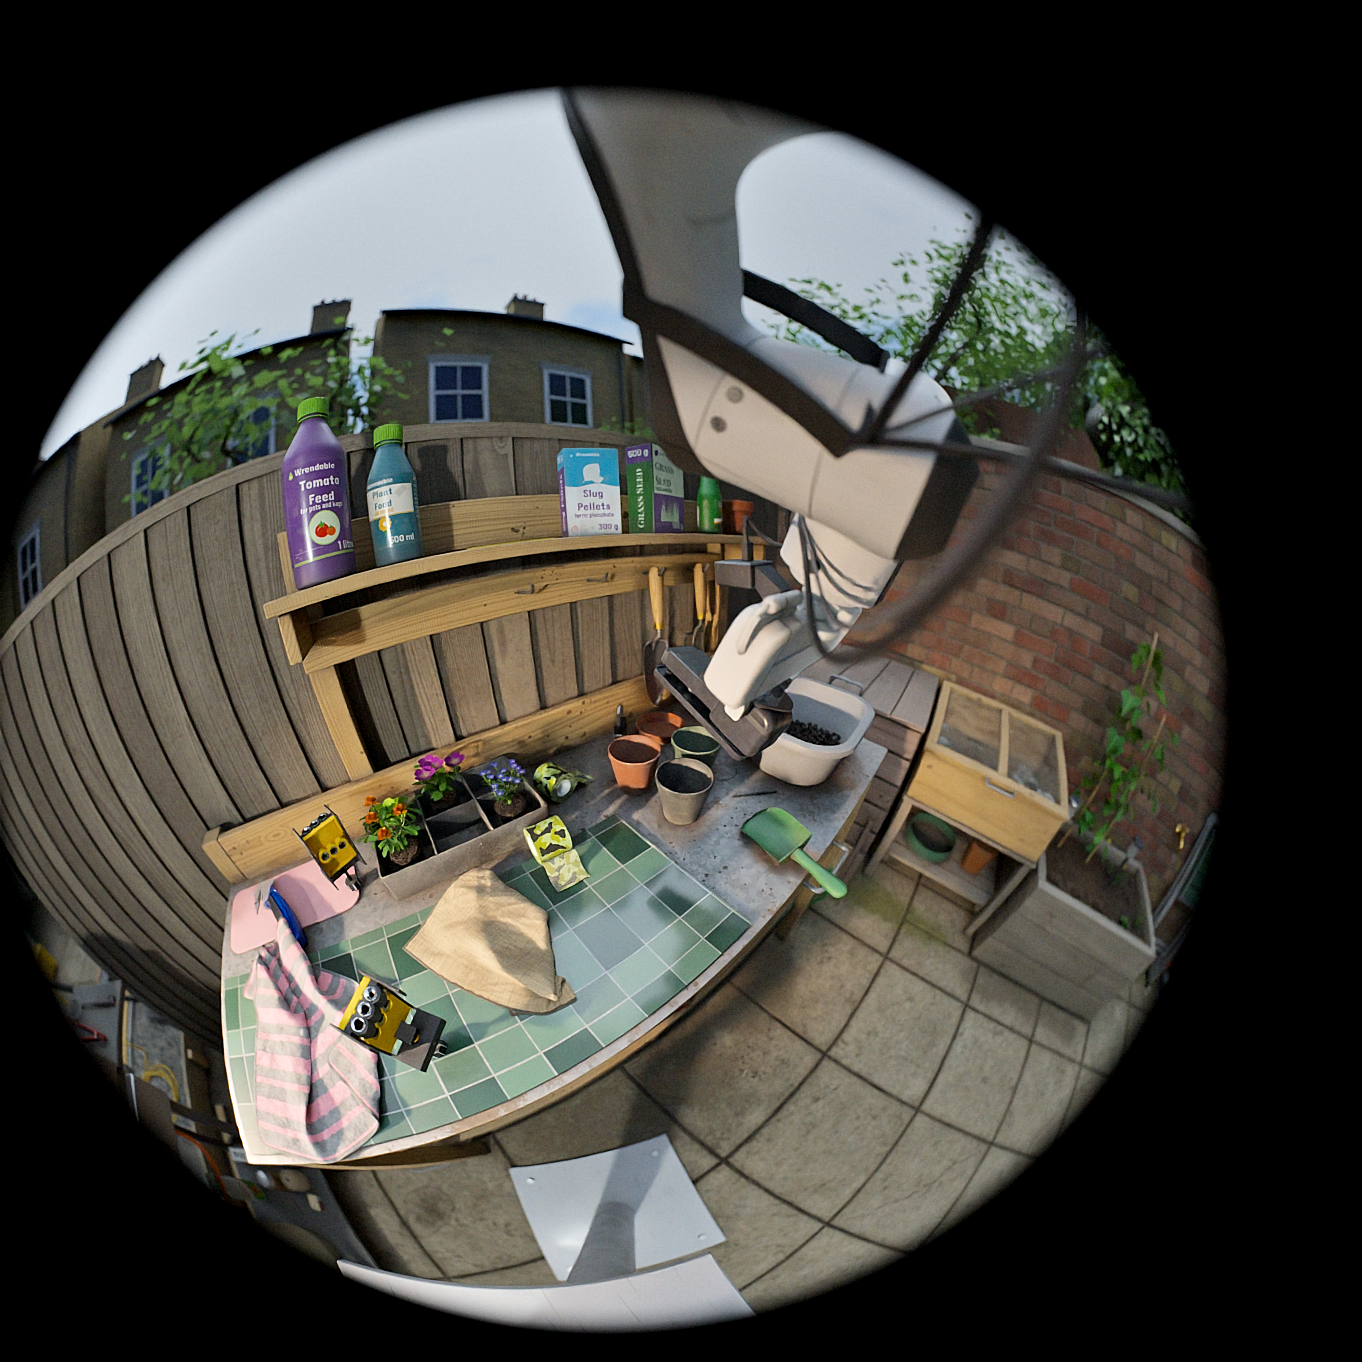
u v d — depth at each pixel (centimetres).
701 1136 46.4
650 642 73.9
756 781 61.5
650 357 11.3
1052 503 42.5
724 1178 31.7
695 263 5.5
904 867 117.3
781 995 84.5
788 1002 81.5
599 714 76.6
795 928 106.7
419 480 44.8
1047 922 39.5
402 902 40.6
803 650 27.0
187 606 26.5
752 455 13.1
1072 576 45.8
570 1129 51.2
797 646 25.8
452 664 60.4
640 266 6.1
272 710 41.5
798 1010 77.9
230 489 25.2
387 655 52.6
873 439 7.9
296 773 46.8
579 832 53.7
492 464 50.4
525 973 30.7
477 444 47.5
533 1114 55.3
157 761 26.6
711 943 35.1
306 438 21.9
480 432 46.3
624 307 8.6
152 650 23.3
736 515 68.8
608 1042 25.4
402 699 56.7
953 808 82.9
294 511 24.7
